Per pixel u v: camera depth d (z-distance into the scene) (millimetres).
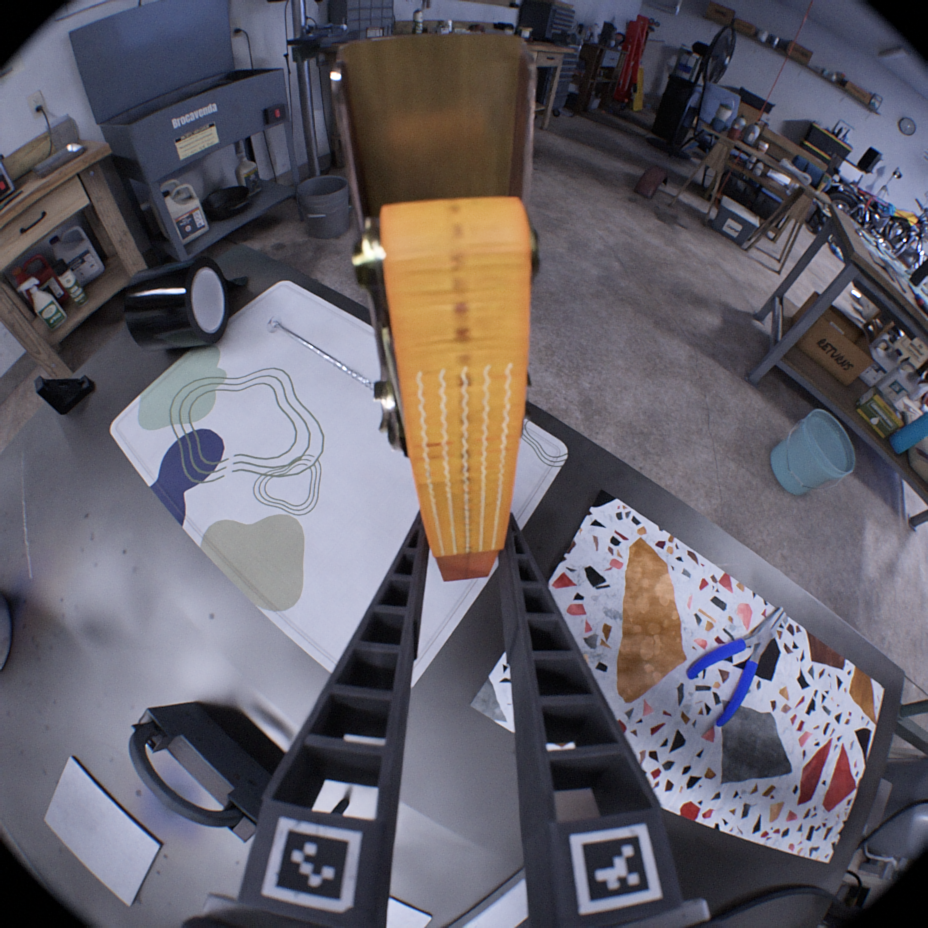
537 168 2571
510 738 243
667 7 3433
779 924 138
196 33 938
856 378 1567
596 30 3137
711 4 2904
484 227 60
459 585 292
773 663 275
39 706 181
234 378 358
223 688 233
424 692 254
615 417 1473
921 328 919
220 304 373
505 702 252
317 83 1727
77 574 246
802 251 2846
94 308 1196
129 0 587
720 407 1581
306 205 1649
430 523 112
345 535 300
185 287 297
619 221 2288
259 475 314
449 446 86
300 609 269
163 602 254
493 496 103
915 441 1235
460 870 189
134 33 716
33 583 230
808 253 1515
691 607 297
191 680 230
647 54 4321
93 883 115
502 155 75
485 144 72
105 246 1297
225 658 244
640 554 316
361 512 310
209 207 1618
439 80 58
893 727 235
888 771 297
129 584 254
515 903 167
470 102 63
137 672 223
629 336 1711
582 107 3744
